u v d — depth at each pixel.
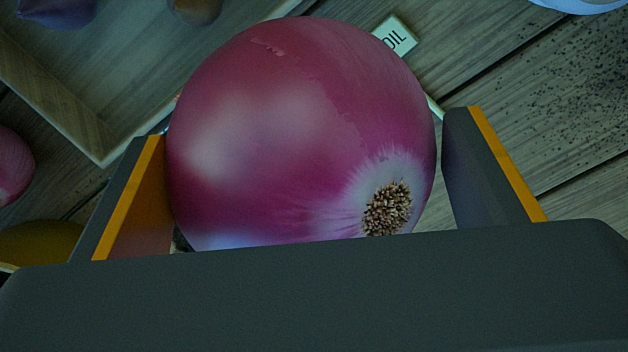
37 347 0.080
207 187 0.135
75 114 0.455
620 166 0.413
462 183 0.134
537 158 0.422
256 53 0.138
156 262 0.091
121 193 0.128
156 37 0.420
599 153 0.411
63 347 0.080
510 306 0.079
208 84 0.139
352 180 0.133
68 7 0.379
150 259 0.092
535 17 0.368
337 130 0.131
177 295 0.086
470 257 0.086
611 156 0.410
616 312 0.077
